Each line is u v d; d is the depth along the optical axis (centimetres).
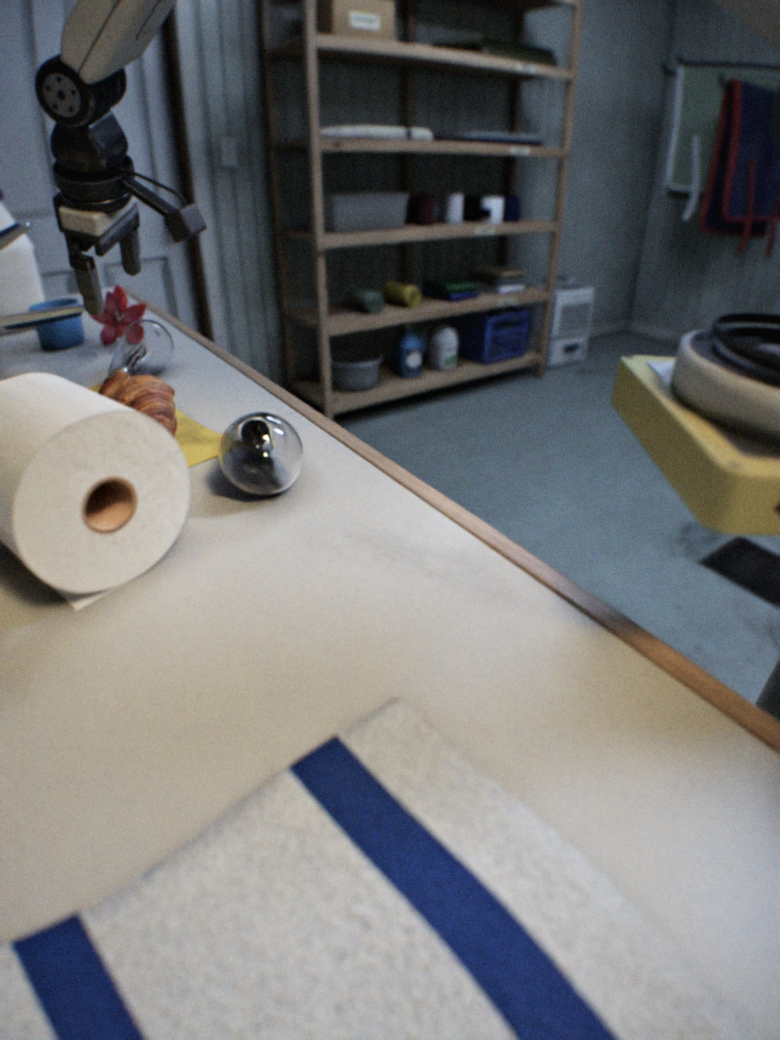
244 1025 16.1
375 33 208.2
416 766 24.1
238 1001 16.7
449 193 265.9
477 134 248.9
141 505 34.3
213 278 249.6
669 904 19.4
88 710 27.0
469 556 37.6
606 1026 15.8
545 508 215.9
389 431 276.6
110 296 77.0
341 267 283.8
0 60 176.0
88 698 27.7
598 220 368.6
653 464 246.6
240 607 33.4
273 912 19.1
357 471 47.8
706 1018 15.6
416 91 261.1
